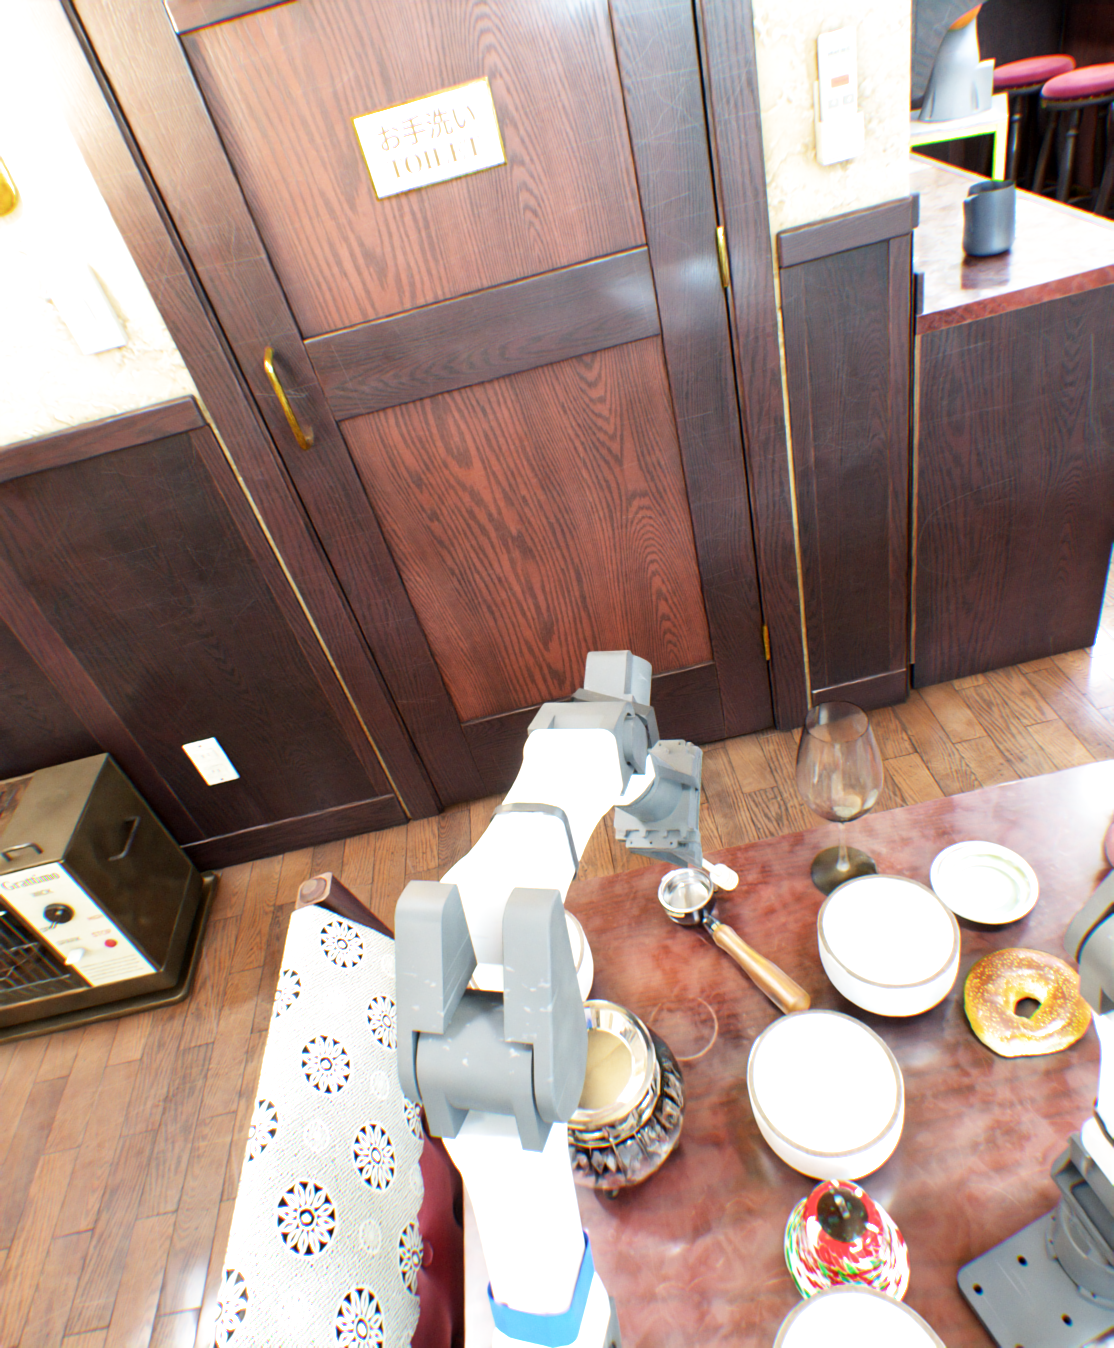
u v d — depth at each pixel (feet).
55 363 4.554
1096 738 5.922
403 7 3.856
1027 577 6.126
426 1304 2.422
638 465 5.274
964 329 5.024
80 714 5.855
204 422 4.761
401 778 6.493
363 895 6.324
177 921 6.185
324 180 4.217
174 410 4.696
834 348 4.919
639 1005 2.922
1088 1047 2.513
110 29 3.766
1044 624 6.397
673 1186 2.480
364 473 5.122
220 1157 5.061
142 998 6.049
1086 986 1.504
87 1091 5.598
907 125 4.314
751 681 6.334
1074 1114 2.393
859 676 6.391
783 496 5.423
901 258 4.656
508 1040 1.511
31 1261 4.850
